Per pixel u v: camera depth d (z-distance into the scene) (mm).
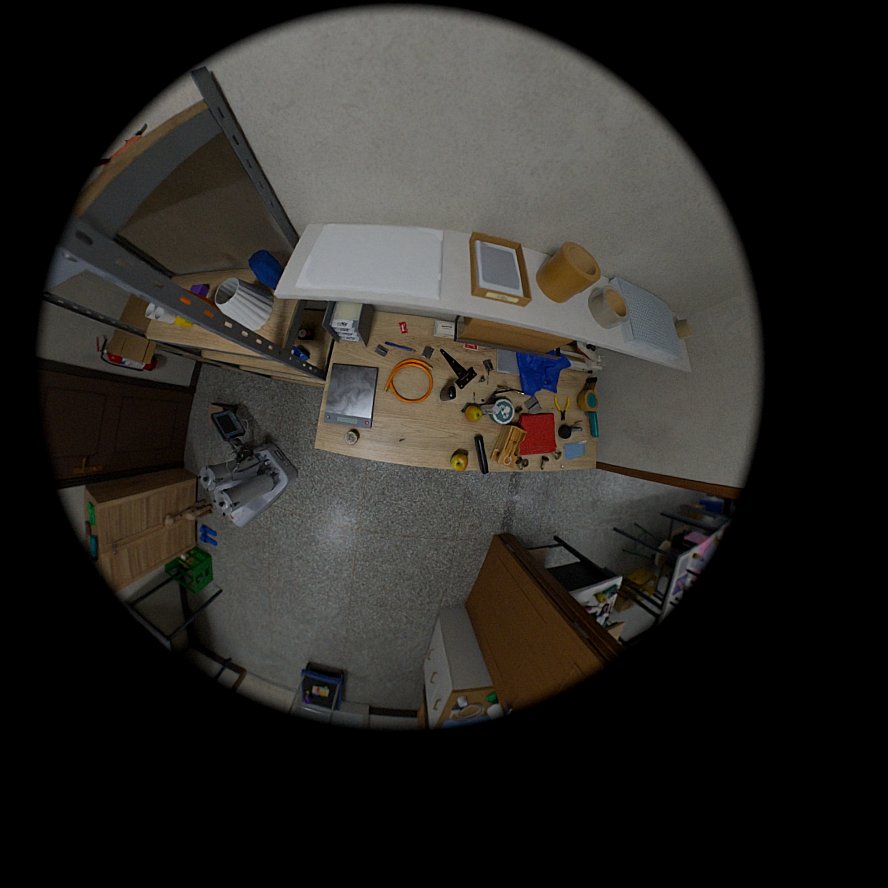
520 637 551
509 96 128
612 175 169
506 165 230
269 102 145
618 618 867
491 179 263
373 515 1416
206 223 373
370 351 812
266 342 428
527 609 647
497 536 1308
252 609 1073
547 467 687
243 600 1096
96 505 454
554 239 346
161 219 316
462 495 1453
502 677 428
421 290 345
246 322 480
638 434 525
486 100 142
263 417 1607
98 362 669
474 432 732
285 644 966
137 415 996
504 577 966
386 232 384
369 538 1361
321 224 412
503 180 258
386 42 87
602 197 212
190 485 1293
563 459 692
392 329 835
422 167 267
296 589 1191
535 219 316
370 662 948
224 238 442
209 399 1638
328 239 381
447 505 1434
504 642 603
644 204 179
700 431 283
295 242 452
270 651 911
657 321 319
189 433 1541
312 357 848
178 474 1277
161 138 84
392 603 1182
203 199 297
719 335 244
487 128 180
